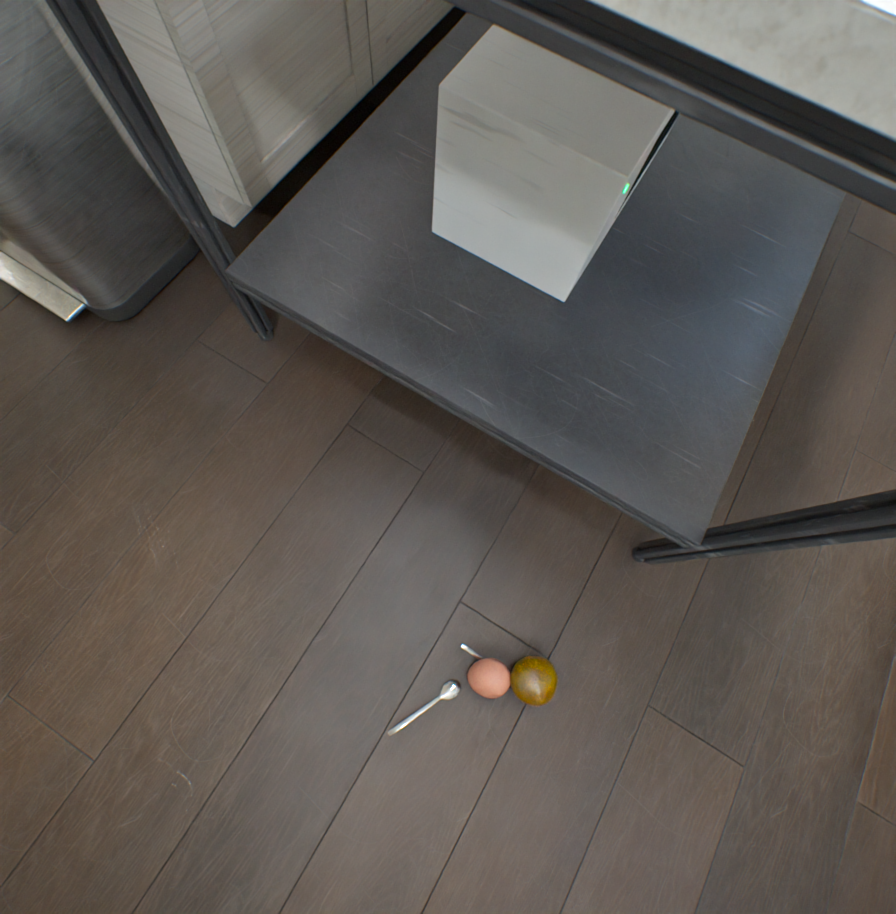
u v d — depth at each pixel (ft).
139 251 2.852
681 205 2.720
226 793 2.344
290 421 2.950
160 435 2.869
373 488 2.856
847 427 3.196
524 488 2.918
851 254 3.658
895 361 3.384
